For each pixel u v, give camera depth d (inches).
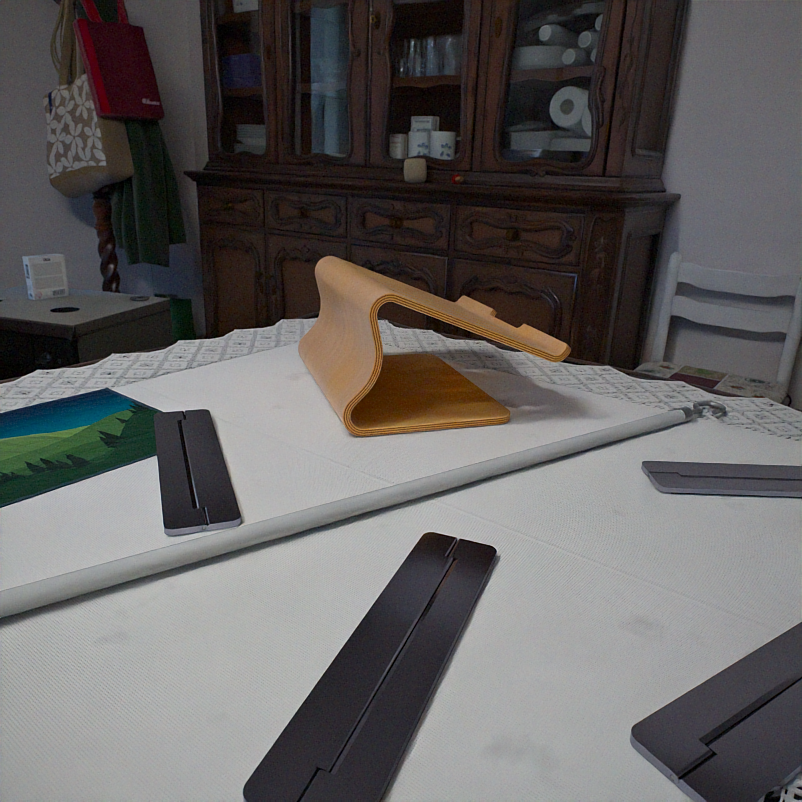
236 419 26.56
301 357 32.72
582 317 76.34
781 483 22.15
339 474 22.18
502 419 26.95
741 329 81.83
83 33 98.22
